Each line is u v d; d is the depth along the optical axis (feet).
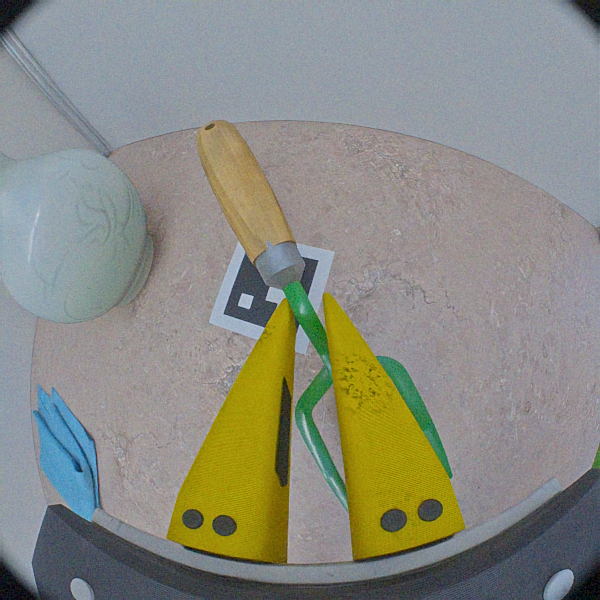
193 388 0.608
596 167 0.296
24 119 0.313
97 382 0.651
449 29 0.252
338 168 0.727
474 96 0.442
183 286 0.688
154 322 0.673
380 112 0.679
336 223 0.675
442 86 0.469
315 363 0.589
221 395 0.595
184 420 0.587
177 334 0.653
